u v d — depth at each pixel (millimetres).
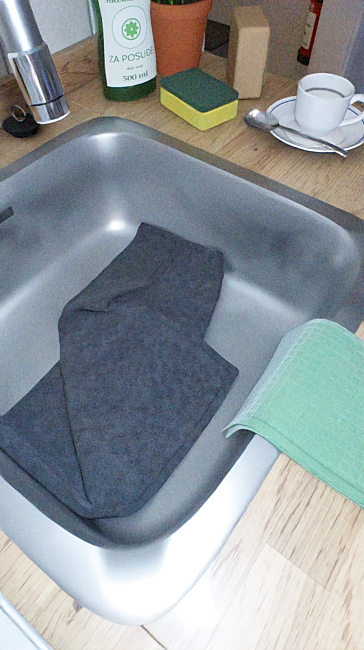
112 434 449
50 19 548
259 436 312
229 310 568
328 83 523
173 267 601
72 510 396
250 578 261
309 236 477
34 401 485
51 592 256
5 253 528
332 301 460
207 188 528
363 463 298
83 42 591
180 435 463
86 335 527
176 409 478
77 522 348
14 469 360
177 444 457
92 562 264
